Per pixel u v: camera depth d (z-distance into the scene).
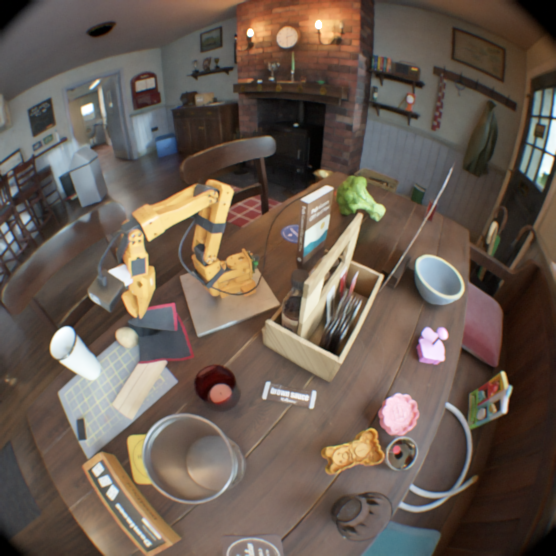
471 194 1.778
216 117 2.763
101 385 0.378
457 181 1.821
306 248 0.594
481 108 1.159
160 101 3.479
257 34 1.610
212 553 0.186
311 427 0.356
